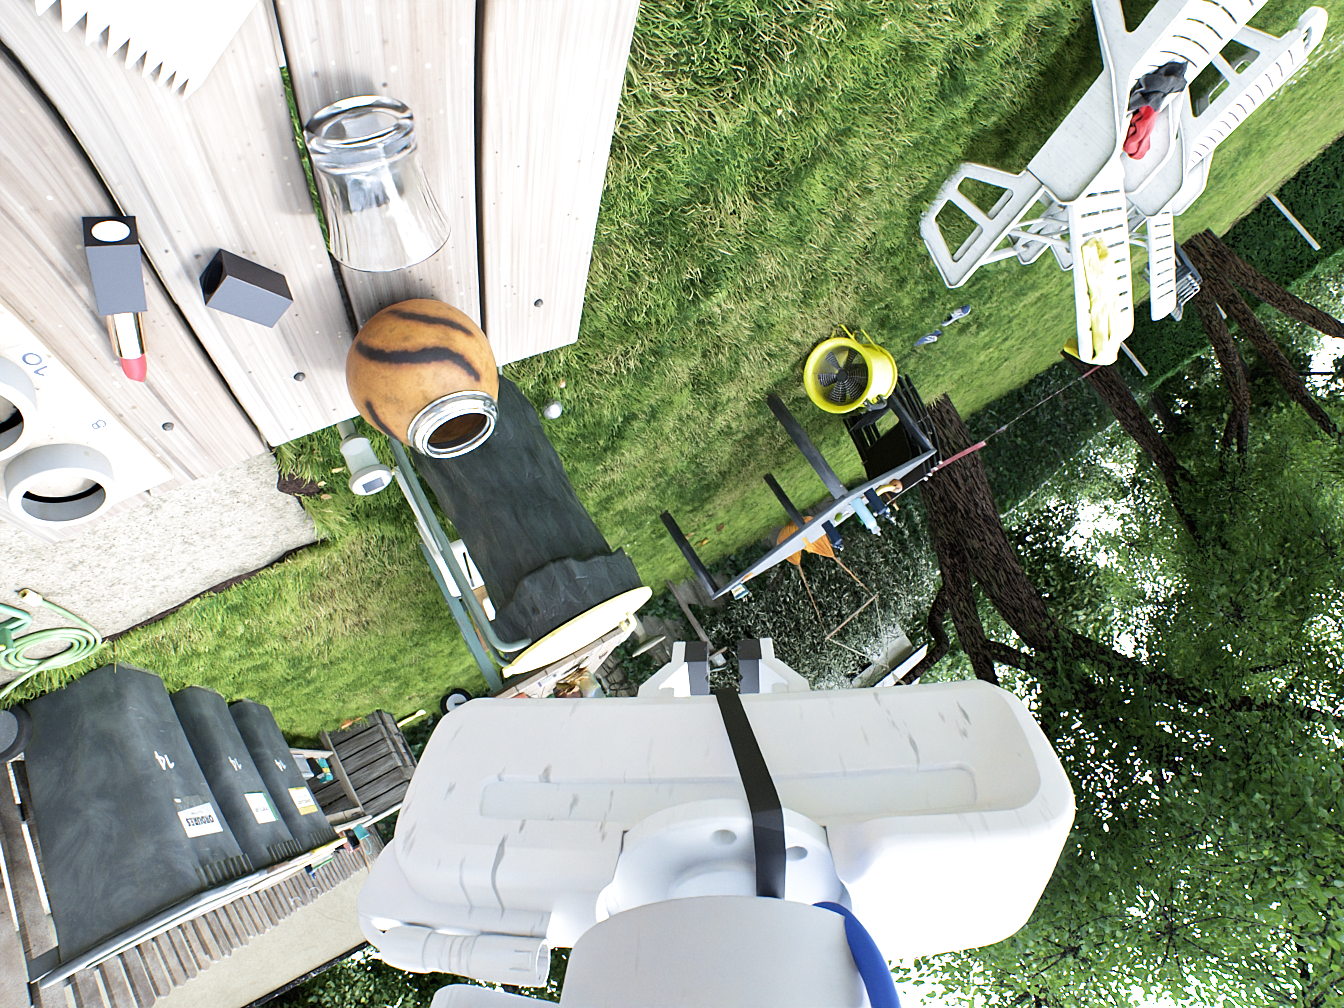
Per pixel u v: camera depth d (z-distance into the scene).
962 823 0.121
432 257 0.303
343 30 0.176
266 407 0.321
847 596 8.369
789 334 2.510
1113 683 5.631
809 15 1.023
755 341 2.359
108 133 0.153
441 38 0.201
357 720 4.260
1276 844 2.673
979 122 1.775
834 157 1.477
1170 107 1.691
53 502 0.255
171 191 0.185
